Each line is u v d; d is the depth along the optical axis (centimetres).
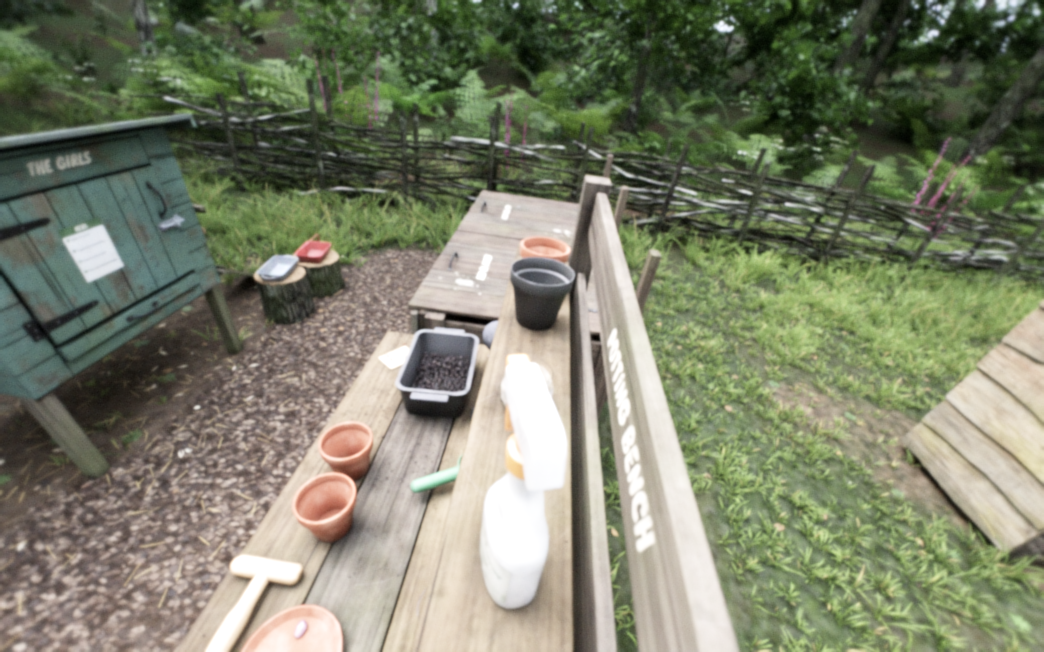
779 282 424.4
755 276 407.2
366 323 280.4
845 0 1319.5
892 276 454.8
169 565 145.5
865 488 211.3
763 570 169.2
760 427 240.3
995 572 171.2
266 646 60.7
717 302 369.8
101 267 154.9
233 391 215.9
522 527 31.3
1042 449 173.5
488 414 56.3
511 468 29.1
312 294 296.5
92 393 204.1
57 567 141.0
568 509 45.8
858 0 1417.8
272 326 265.2
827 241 451.2
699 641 20.9
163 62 513.9
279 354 243.6
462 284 170.2
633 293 52.0
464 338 116.9
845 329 353.3
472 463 49.4
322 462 88.7
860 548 182.6
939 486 218.4
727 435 231.7
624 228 474.5
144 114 614.6
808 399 267.7
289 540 74.5
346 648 62.5
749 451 223.4
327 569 71.3
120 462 175.7
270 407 210.0
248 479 175.9
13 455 172.6
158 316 183.5
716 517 187.1
